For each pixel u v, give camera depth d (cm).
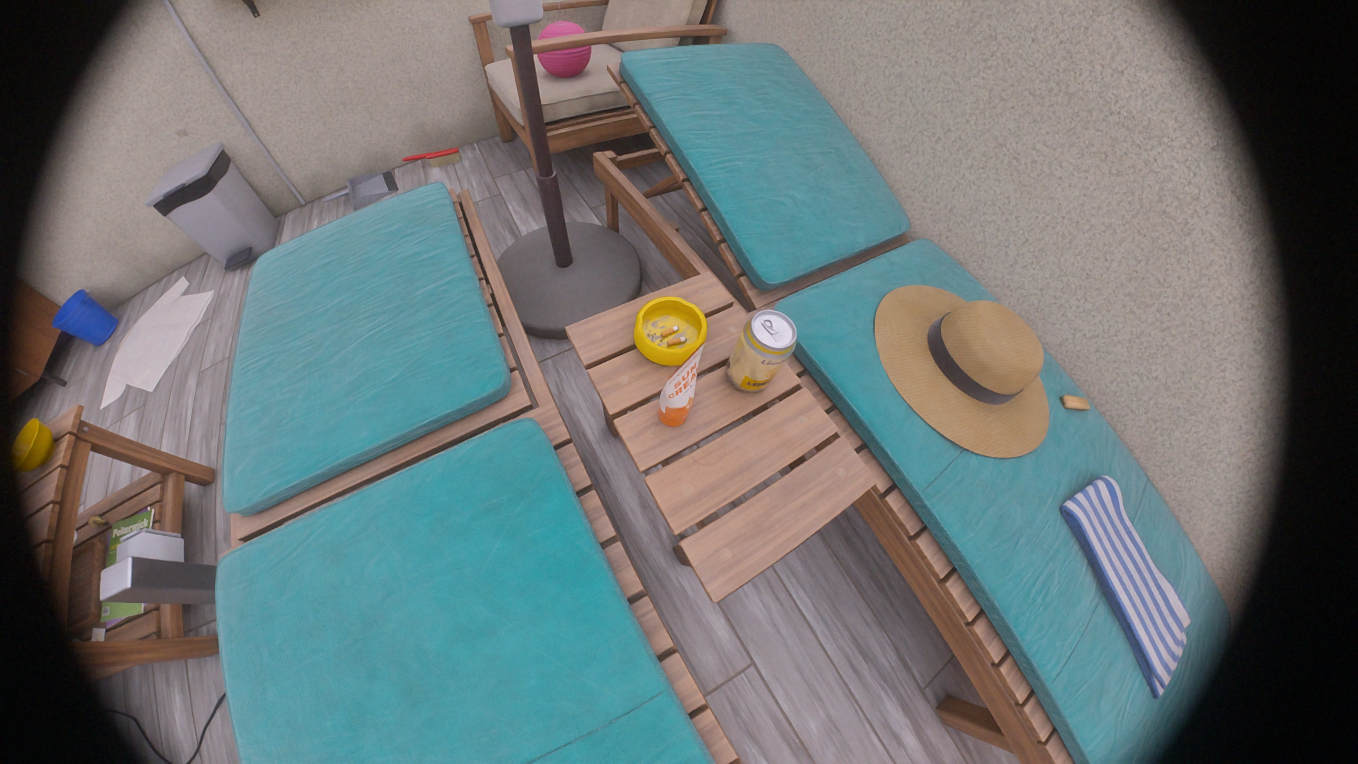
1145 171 35.6
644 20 111.1
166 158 86.0
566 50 98.4
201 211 90.9
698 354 35.5
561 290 101.3
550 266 105.3
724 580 35.6
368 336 54.9
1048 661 32.3
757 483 41.2
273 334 54.6
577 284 102.5
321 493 45.5
